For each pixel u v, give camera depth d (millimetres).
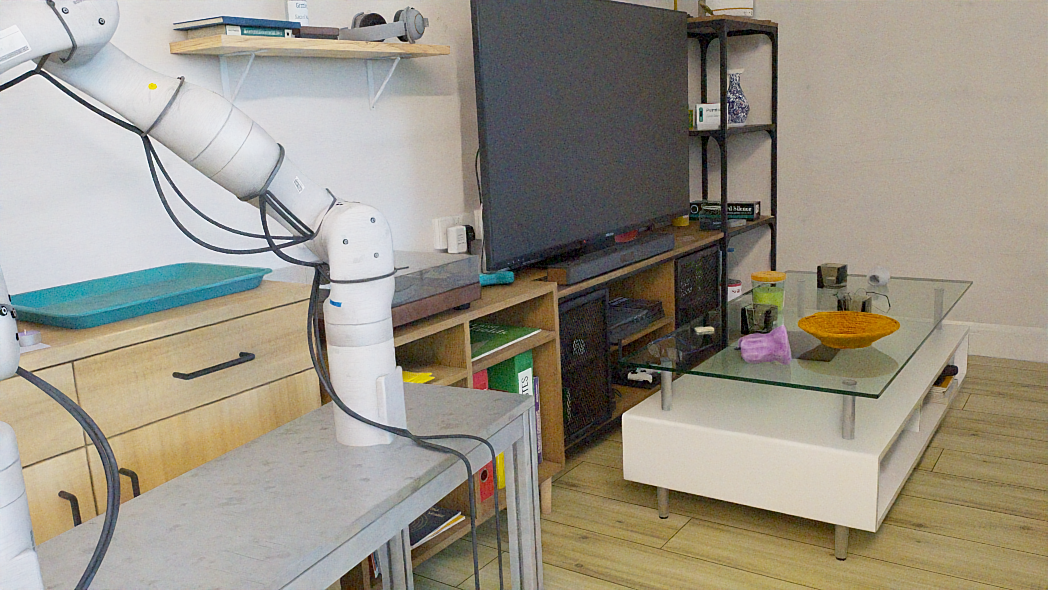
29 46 893
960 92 3400
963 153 3437
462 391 1431
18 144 1558
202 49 1738
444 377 1894
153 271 1679
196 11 1831
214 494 1076
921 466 2510
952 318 3581
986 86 3346
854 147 3665
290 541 945
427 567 2093
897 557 2023
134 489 1298
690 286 3169
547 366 2280
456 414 1322
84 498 1271
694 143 3944
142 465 1344
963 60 3372
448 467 1171
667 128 3191
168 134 1038
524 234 2489
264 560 906
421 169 2450
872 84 3576
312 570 926
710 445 2106
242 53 1839
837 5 3591
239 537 960
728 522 2239
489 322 2360
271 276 2048
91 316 1318
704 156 3963
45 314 1313
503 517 2334
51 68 981
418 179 2443
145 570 897
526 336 2200
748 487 2071
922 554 2029
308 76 2093
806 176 3802
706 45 3870
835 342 2167
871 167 3643
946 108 3439
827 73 3667
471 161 2632
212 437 1446
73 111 1635
